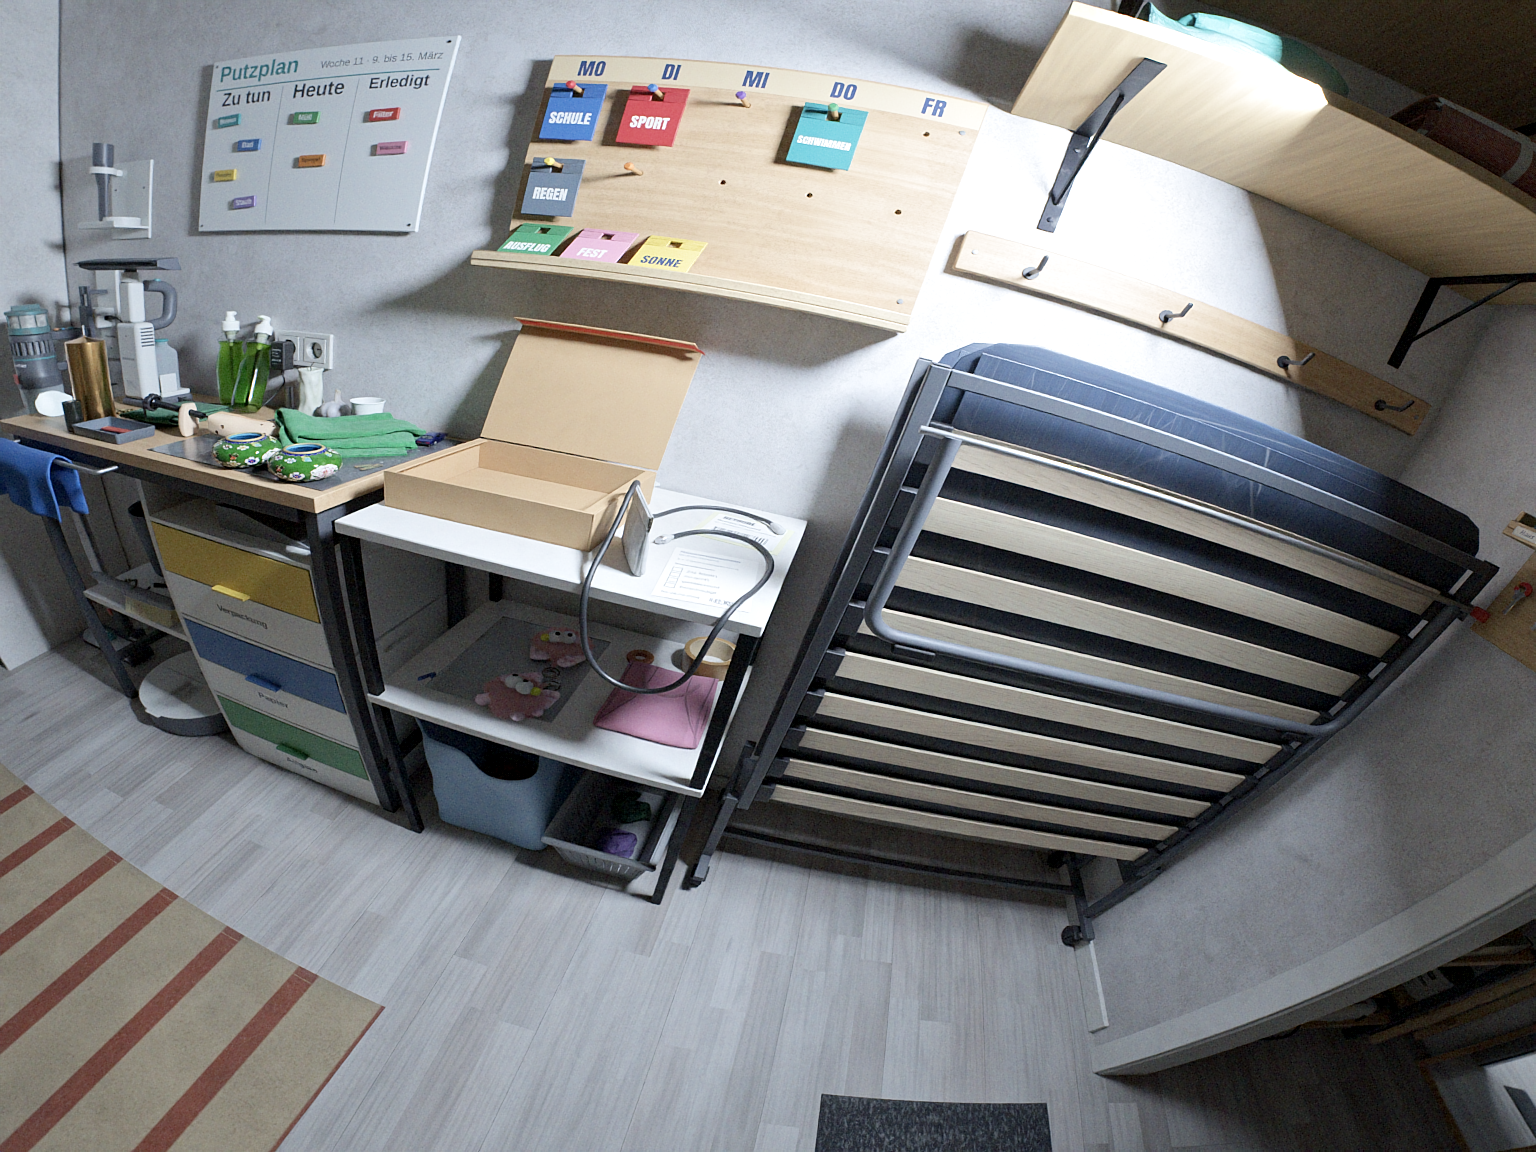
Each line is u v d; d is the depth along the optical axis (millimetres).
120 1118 408
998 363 547
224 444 655
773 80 583
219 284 852
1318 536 582
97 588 959
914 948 1066
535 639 1010
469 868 1036
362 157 690
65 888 672
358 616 734
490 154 695
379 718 859
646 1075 732
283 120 649
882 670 789
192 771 1016
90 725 1006
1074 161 605
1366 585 593
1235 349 694
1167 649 703
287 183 719
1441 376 645
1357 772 681
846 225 695
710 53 581
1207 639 684
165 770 990
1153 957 885
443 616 1164
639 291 805
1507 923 402
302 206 744
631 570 678
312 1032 641
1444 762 548
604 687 983
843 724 883
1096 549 640
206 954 689
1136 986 878
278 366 905
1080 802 922
